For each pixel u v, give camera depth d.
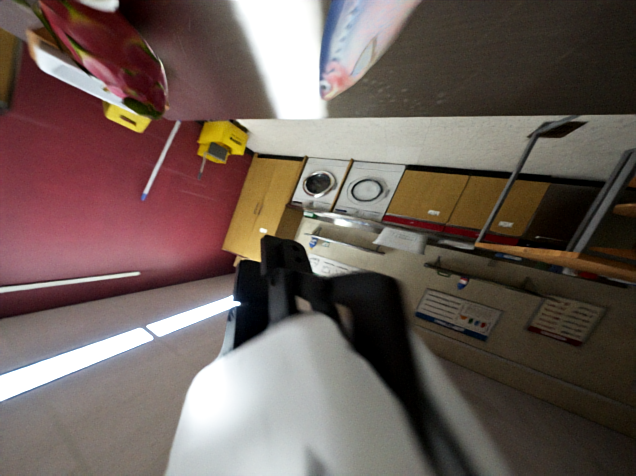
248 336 0.100
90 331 1.470
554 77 0.145
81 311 1.656
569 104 0.164
